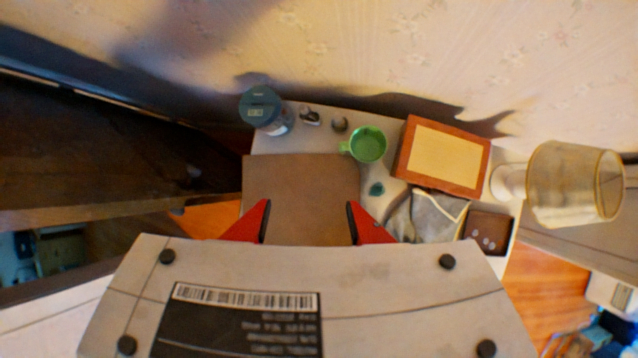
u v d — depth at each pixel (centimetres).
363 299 5.6
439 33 26.2
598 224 40.8
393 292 5.8
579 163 21.5
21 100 23.6
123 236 173.3
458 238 55.5
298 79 54.7
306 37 34.8
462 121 60.5
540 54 20.4
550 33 15.6
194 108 98.7
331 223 60.6
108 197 29.9
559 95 26.9
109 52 36.2
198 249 6.7
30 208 14.0
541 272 113.2
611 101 17.7
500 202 53.3
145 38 33.3
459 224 55.0
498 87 34.9
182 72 53.6
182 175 61.0
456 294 5.5
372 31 30.1
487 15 18.9
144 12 24.7
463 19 21.5
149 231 165.6
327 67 45.8
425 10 22.4
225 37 35.9
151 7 23.8
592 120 27.1
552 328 106.5
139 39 33.2
